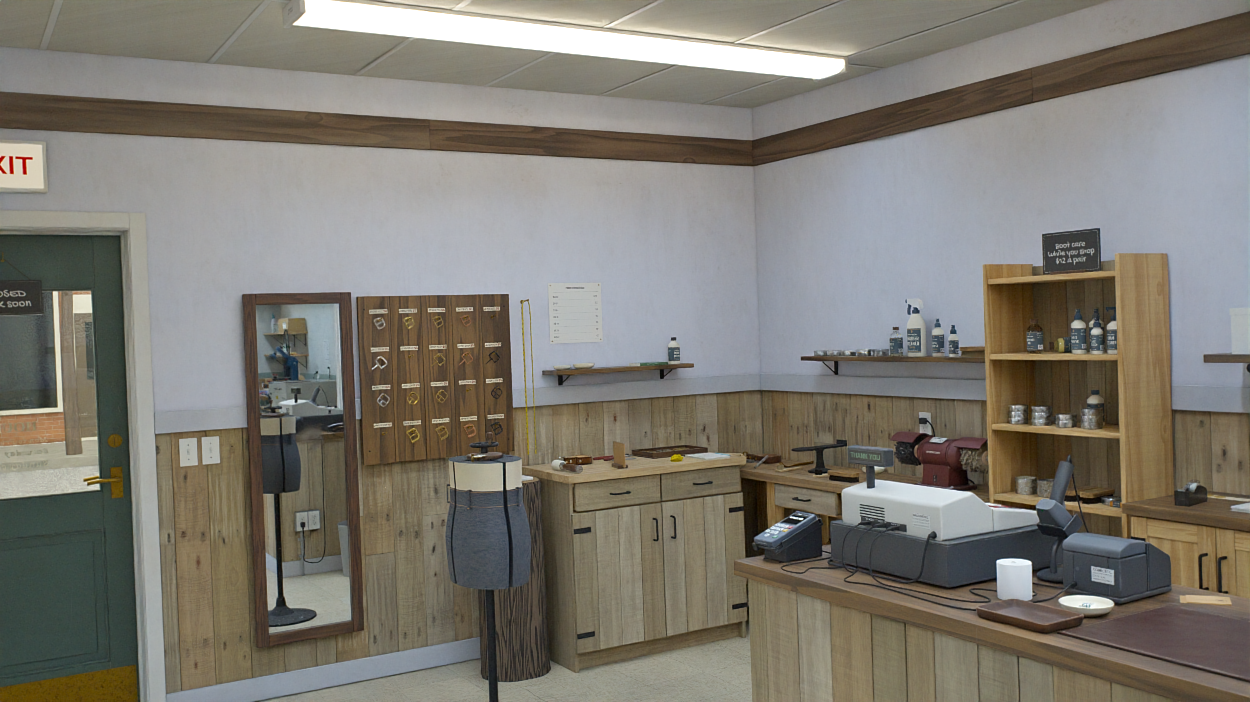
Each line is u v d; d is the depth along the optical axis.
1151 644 2.172
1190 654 2.101
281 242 5.011
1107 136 4.409
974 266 5.001
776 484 5.551
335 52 4.751
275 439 4.962
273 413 4.958
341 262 5.146
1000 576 2.558
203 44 4.550
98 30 4.293
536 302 5.641
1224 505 3.794
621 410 5.887
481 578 3.739
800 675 2.919
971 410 5.048
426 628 5.346
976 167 4.970
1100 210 4.448
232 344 4.904
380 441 5.195
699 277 6.136
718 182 6.202
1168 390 4.185
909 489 2.883
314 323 5.050
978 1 4.319
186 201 4.811
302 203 5.058
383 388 5.202
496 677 3.895
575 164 5.755
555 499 5.295
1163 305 4.172
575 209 5.754
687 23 4.491
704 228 6.154
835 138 5.707
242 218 4.927
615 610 5.273
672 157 6.025
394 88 5.275
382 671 5.219
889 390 5.454
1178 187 4.165
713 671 5.144
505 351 5.514
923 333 5.163
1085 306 4.483
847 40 4.856
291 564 4.995
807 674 2.894
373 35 4.501
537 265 5.645
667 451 5.731
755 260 6.327
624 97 5.893
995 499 4.584
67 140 4.582
